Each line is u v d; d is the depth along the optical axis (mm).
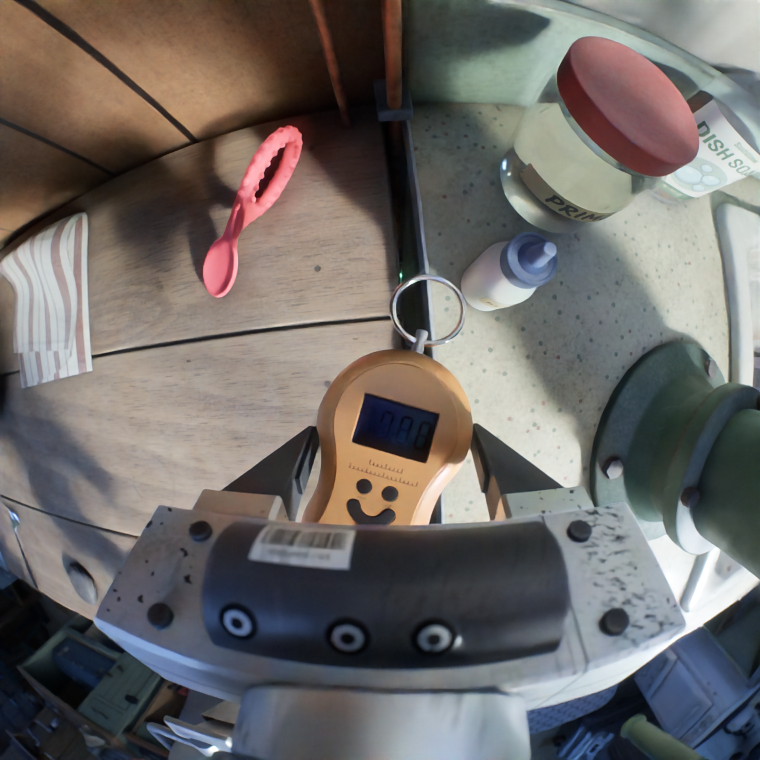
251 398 256
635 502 206
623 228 207
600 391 221
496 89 183
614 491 214
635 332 215
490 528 61
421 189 215
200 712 291
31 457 283
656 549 230
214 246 224
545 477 102
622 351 217
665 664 905
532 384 223
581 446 225
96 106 143
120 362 260
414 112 208
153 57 123
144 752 496
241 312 249
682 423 173
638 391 207
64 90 107
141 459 268
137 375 260
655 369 205
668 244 205
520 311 219
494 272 156
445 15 114
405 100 190
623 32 91
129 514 276
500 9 103
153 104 172
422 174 213
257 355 252
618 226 208
